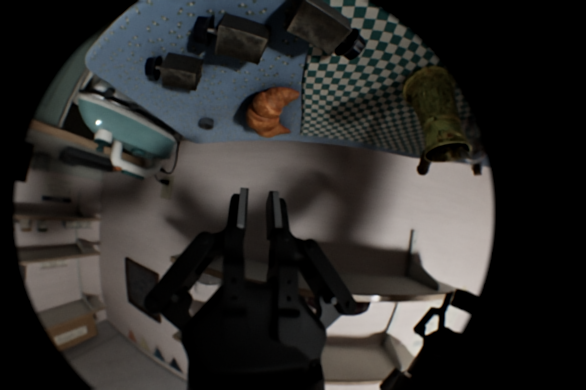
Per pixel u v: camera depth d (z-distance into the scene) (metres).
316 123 0.272
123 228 0.803
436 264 0.366
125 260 0.760
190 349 0.054
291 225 0.543
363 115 0.209
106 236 0.872
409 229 0.419
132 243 0.768
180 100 0.237
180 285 0.071
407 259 0.412
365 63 0.113
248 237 0.582
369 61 0.108
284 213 0.115
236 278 0.074
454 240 0.342
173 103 0.244
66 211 0.648
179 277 0.074
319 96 0.197
